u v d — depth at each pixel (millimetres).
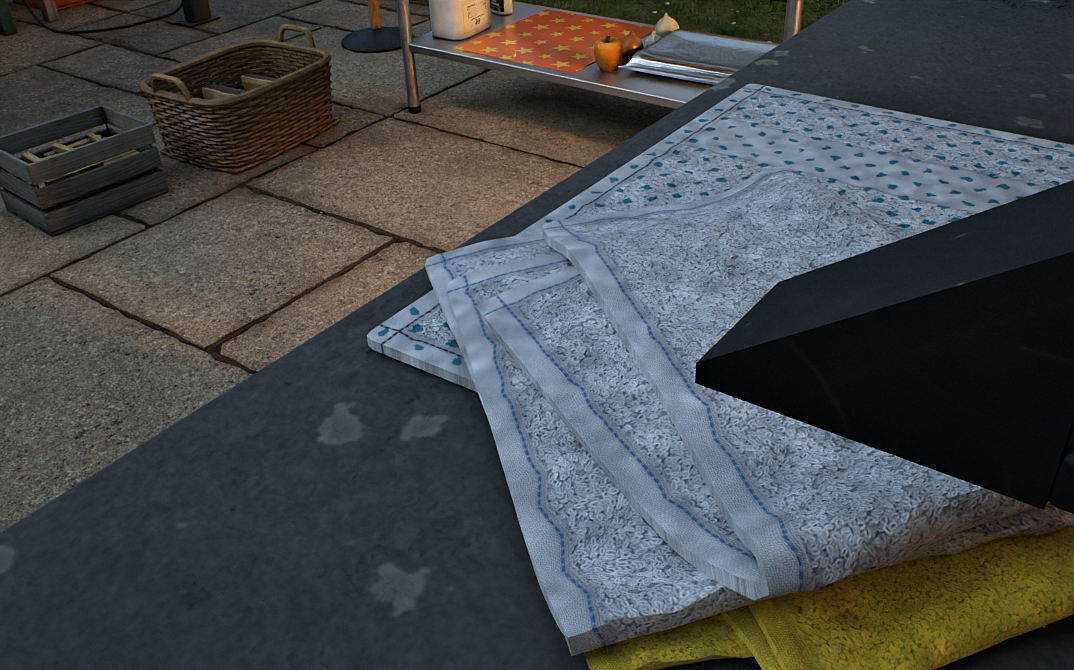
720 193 433
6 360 2159
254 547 274
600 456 270
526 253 379
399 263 2458
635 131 3099
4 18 4081
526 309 326
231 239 2589
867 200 424
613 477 265
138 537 279
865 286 151
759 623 237
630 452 269
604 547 251
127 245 2578
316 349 353
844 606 239
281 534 278
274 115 2944
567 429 286
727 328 302
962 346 133
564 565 247
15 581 266
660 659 231
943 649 231
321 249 2530
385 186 2824
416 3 4336
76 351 2180
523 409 296
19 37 4094
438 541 274
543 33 3184
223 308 2309
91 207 2676
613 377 292
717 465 255
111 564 270
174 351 2169
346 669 240
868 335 141
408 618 252
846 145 471
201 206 2754
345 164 2956
